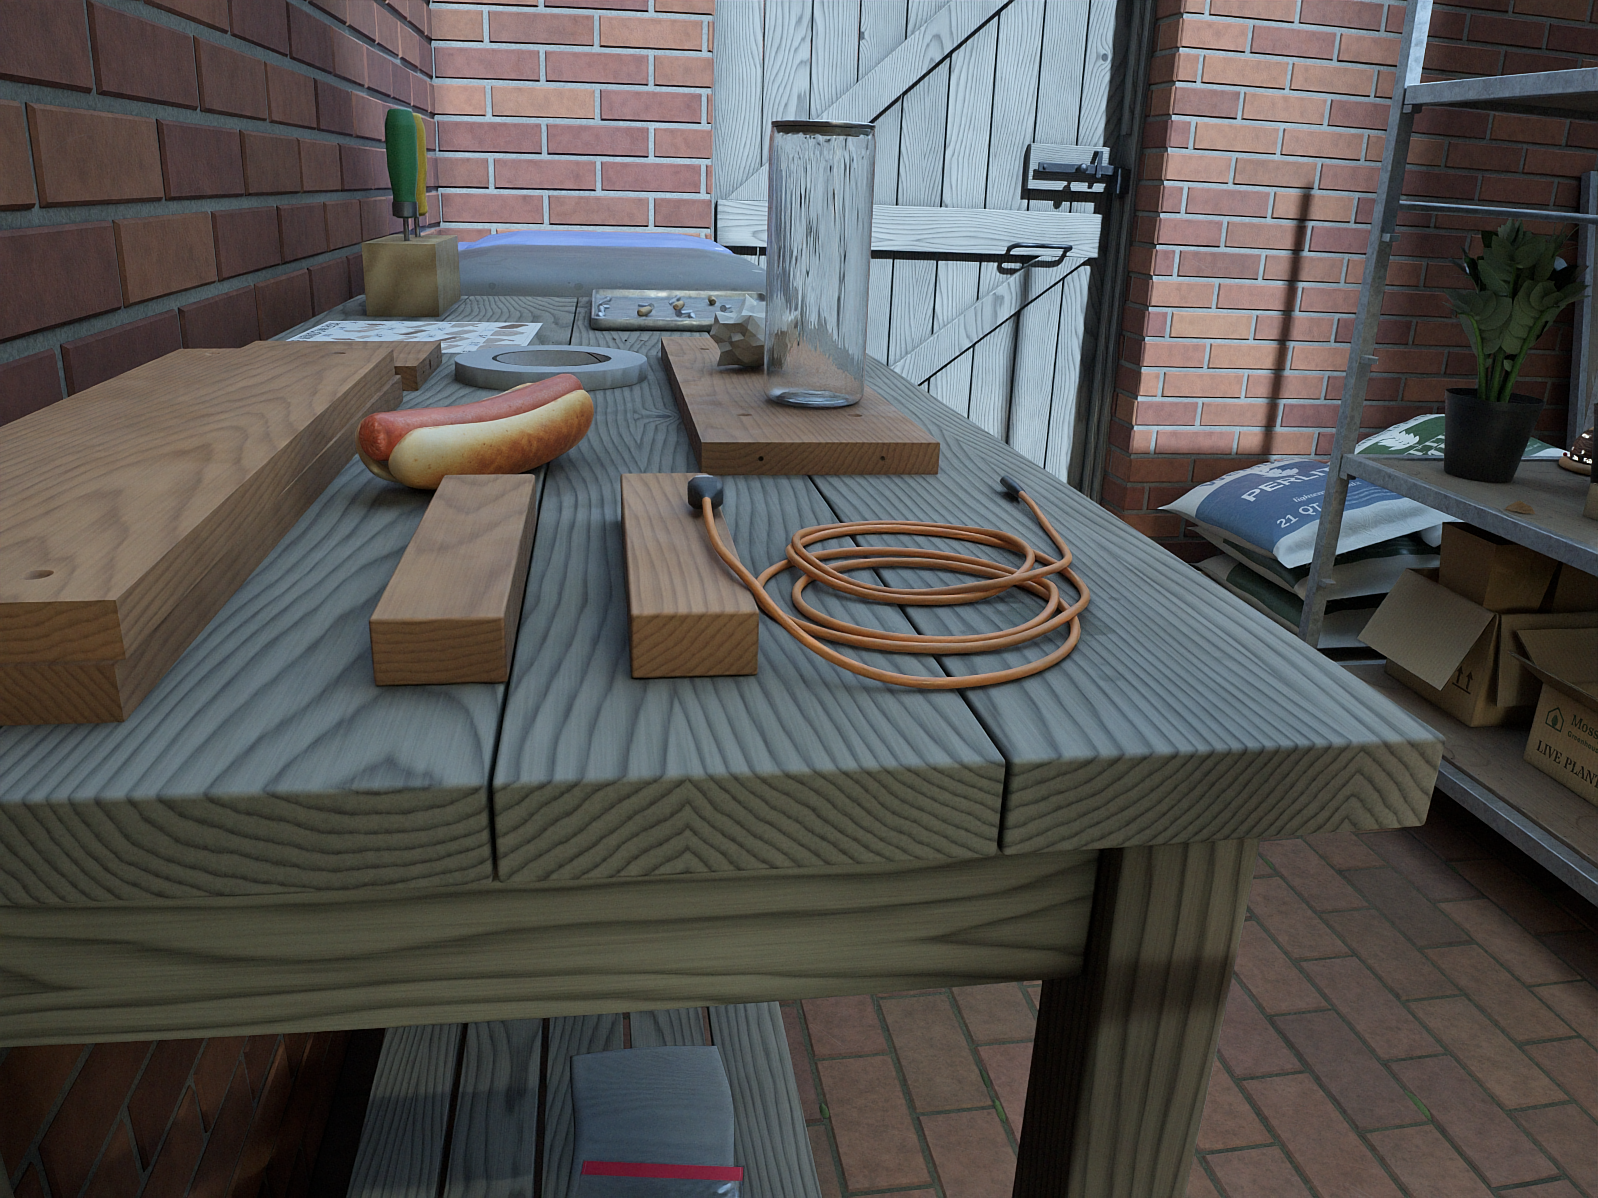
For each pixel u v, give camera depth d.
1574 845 1.552
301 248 1.240
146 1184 0.767
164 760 0.274
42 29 0.647
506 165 2.318
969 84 2.606
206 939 0.318
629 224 2.394
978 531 0.470
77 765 0.269
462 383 0.785
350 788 0.266
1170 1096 0.381
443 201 2.322
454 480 0.455
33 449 0.433
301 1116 1.149
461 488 0.443
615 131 2.328
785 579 0.417
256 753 0.279
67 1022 0.320
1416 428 2.605
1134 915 0.352
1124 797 0.300
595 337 1.033
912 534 0.477
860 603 0.396
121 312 0.773
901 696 0.325
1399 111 1.819
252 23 1.060
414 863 0.274
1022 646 0.364
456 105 2.265
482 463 0.511
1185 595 0.416
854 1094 1.340
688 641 0.328
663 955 0.344
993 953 0.363
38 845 0.257
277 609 0.371
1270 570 2.423
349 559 0.422
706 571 0.359
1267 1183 1.227
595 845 0.280
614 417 0.688
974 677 0.331
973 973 0.364
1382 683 2.074
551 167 2.332
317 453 0.505
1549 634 1.818
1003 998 1.511
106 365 0.740
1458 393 1.938
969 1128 1.295
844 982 0.357
